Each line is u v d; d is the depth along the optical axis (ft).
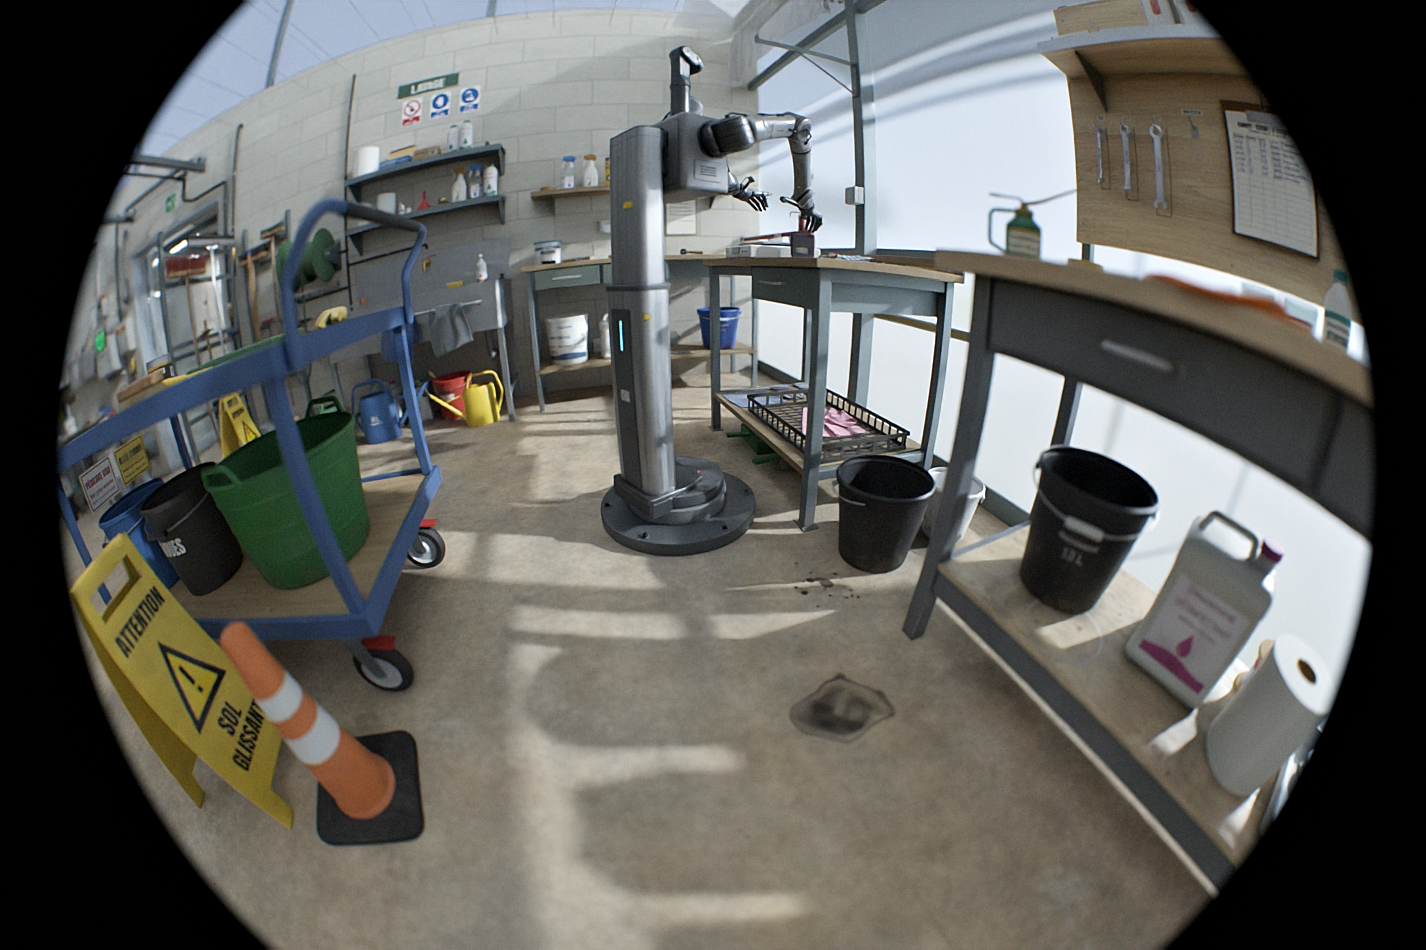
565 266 7.545
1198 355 0.971
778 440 5.342
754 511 4.914
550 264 7.433
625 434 4.409
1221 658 1.069
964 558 2.886
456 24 5.220
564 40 6.399
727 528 4.531
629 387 4.091
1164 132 1.302
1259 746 0.551
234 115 3.427
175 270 3.115
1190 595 1.341
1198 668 1.210
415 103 5.910
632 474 4.543
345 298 7.252
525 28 5.918
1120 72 1.337
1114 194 1.996
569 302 9.311
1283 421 0.606
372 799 1.542
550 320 8.227
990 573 2.699
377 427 7.202
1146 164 1.596
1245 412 0.785
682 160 3.259
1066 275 1.423
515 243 8.333
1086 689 1.642
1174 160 1.345
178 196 3.410
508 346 9.234
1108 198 2.066
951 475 2.660
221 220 4.652
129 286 3.268
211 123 3.051
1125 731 1.304
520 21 5.771
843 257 4.398
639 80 7.447
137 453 1.685
